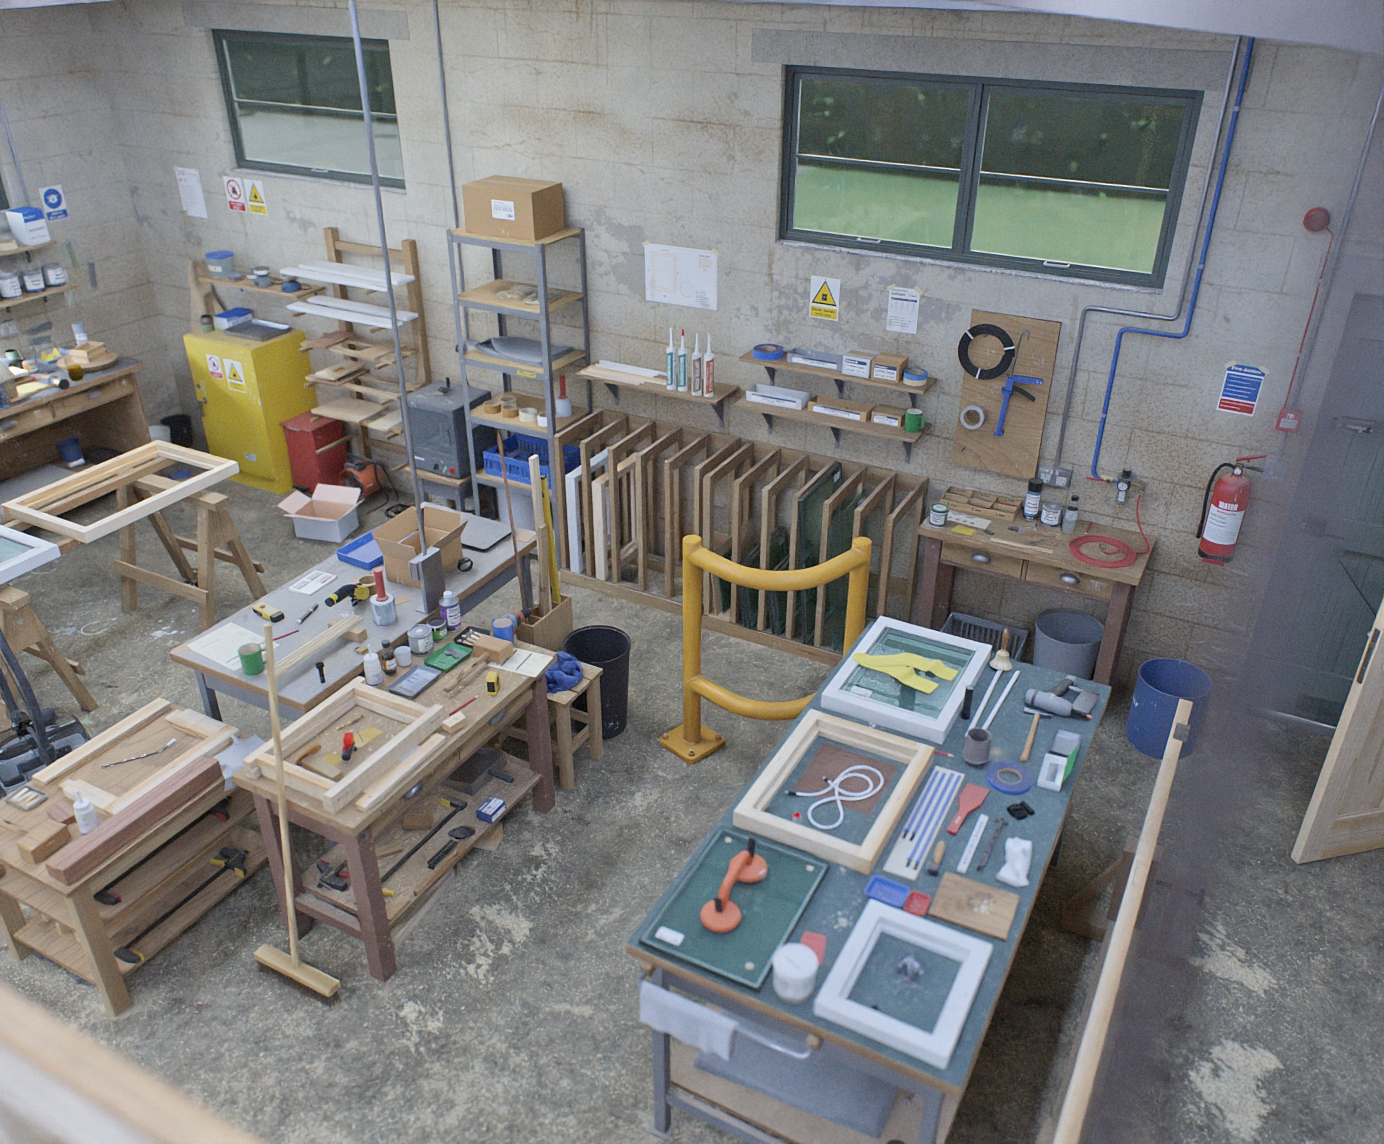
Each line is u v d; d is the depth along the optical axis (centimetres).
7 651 431.6
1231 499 485.9
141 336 787.6
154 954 417.2
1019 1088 371.4
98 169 731.1
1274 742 529.6
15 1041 142.3
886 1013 293.4
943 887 330.3
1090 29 448.5
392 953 406.5
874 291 538.8
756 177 541.6
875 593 614.0
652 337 609.5
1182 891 32.3
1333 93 420.4
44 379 686.2
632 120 559.1
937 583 549.2
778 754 375.5
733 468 591.3
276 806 390.5
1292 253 449.5
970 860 341.5
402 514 492.7
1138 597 543.6
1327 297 24.3
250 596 637.9
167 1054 380.5
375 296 691.3
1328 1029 392.0
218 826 420.7
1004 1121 361.1
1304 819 453.0
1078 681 422.6
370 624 455.6
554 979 408.5
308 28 626.6
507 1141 354.2
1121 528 532.1
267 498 745.9
